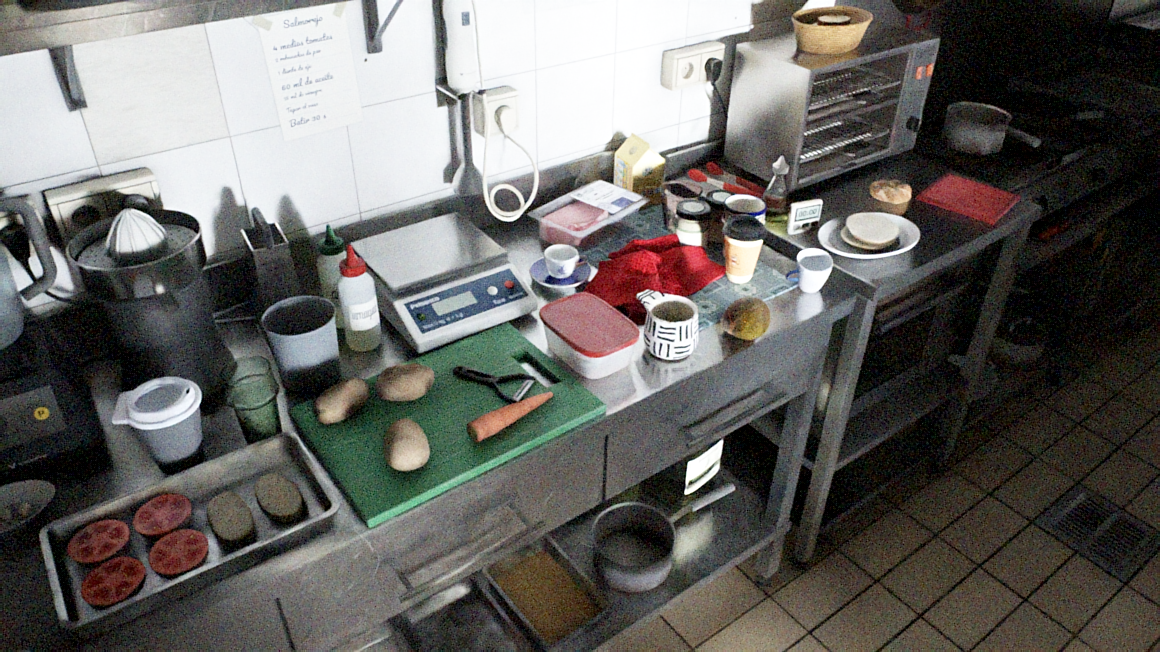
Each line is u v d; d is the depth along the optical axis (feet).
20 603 3.260
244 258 4.910
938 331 6.860
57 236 4.274
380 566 3.788
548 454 4.097
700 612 6.586
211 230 4.755
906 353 6.704
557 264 5.157
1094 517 7.695
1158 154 8.107
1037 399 8.811
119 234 3.826
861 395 6.563
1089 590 6.789
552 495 4.322
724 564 6.074
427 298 4.732
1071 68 9.124
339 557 3.565
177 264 3.840
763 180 6.578
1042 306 8.930
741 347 4.749
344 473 3.818
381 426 4.084
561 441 4.111
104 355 4.563
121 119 4.200
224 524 3.540
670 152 6.707
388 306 4.745
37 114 3.965
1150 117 7.235
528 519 4.181
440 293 4.774
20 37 3.054
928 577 6.889
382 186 5.288
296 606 3.585
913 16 7.783
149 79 4.191
